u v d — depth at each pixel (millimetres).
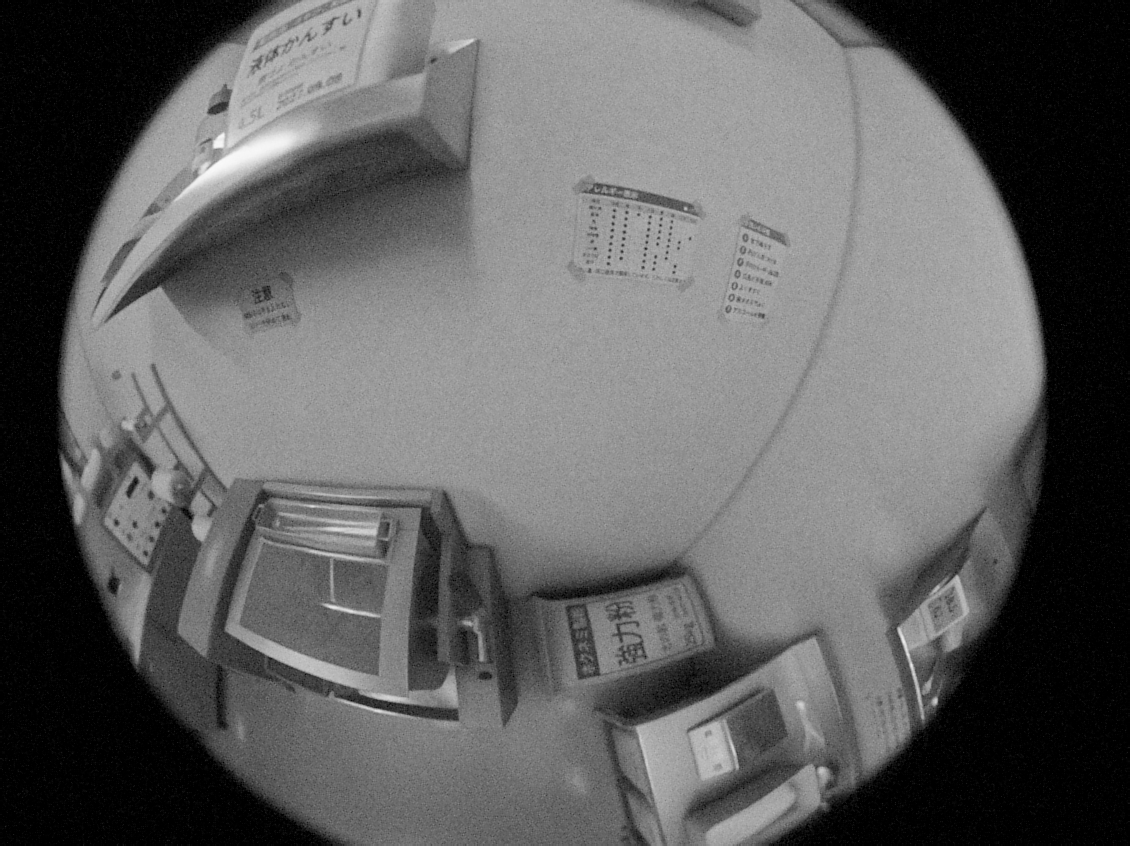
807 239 383
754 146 273
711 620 876
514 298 417
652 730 340
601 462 675
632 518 881
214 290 253
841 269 426
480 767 491
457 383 489
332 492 531
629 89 227
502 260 378
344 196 265
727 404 630
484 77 200
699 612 850
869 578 311
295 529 448
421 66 126
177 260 162
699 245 394
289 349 379
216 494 567
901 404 307
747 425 698
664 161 305
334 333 388
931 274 164
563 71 206
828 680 249
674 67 192
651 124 266
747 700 339
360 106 80
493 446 591
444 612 454
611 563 1122
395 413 504
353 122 87
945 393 179
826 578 454
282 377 405
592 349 490
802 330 527
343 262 325
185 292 214
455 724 678
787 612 553
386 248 332
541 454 626
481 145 270
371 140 168
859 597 318
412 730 592
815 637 380
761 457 805
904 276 243
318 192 244
